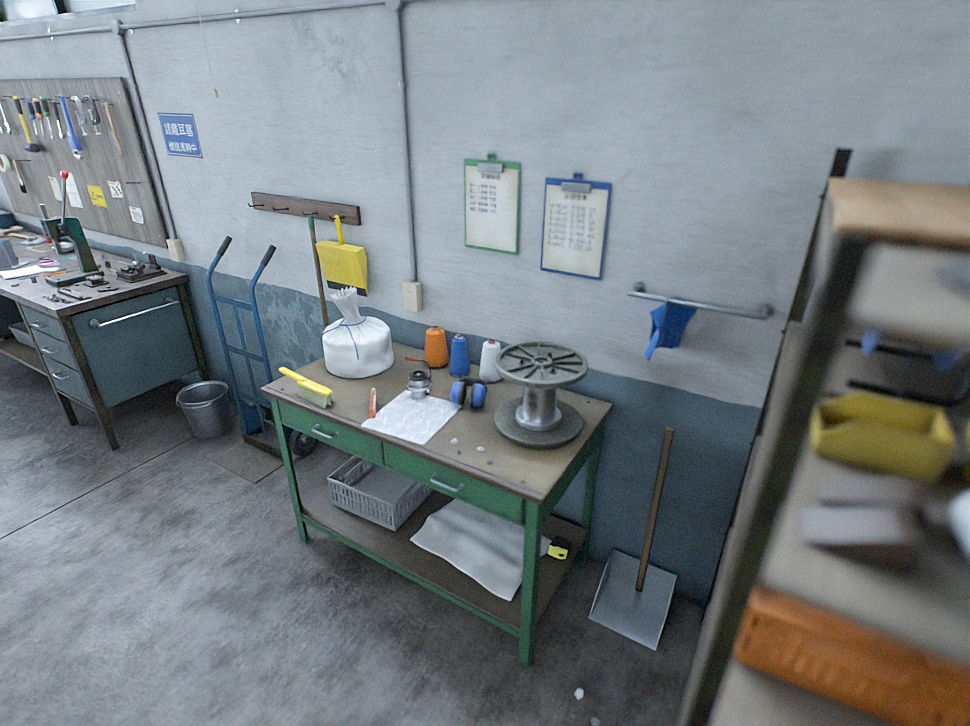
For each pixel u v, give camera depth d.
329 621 2.006
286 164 2.315
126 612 2.036
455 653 1.894
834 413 0.958
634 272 1.693
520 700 1.748
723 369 1.667
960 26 1.116
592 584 2.165
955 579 0.665
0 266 3.141
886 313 0.506
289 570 2.220
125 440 3.044
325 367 2.157
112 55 2.648
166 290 3.014
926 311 0.512
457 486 1.648
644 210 1.601
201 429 3.025
